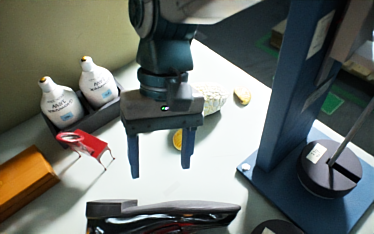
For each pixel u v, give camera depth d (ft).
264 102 2.149
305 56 0.952
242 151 1.882
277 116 1.276
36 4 1.797
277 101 1.212
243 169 1.749
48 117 1.911
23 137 2.134
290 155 1.787
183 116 1.163
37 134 2.141
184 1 0.751
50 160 1.973
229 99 2.202
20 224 1.687
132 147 1.171
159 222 1.370
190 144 1.292
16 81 2.005
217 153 1.890
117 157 1.940
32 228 1.665
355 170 1.437
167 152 1.930
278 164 1.753
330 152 1.518
